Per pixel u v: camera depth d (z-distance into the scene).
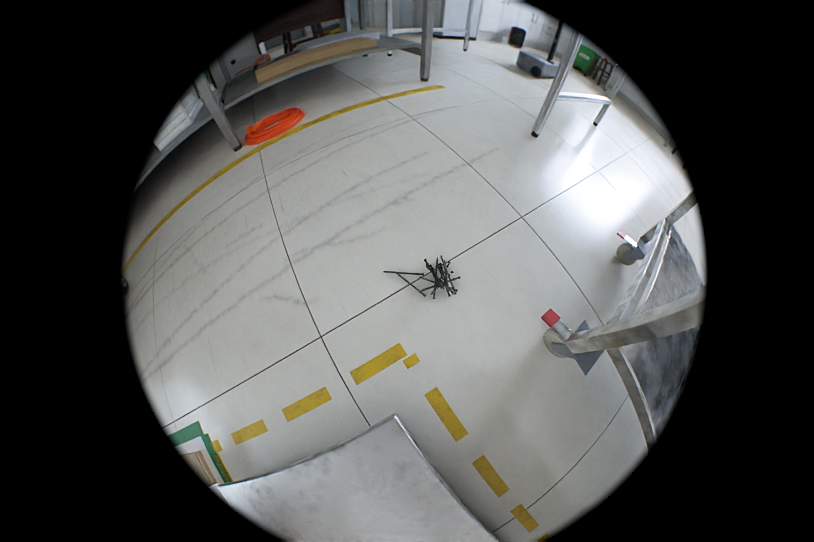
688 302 0.108
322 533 0.190
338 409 0.369
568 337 0.348
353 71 0.986
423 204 0.556
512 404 0.378
